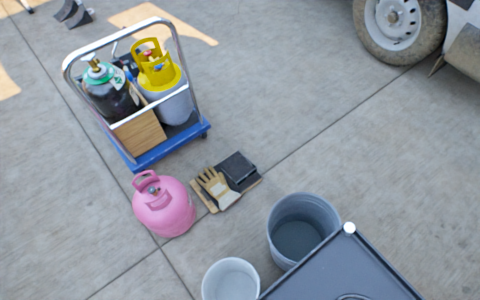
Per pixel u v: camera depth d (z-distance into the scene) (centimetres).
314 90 203.0
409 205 164.6
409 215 161.9
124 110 133.6
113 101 126.8
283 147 181.3
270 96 200.0
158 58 139.4
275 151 179.9
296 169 174.4
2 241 152.4
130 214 160.1
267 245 153.4
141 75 142.4
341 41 226.5
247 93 200.9
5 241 152.4
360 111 195.1
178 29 230.3
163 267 147.5
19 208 160.8
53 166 173.1
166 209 128.8
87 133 184.5
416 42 184.5
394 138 185.5
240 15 239.2
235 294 141.8
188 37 226.2
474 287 144.9
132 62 187.6
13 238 153.2
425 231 157.8
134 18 235.7
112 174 171.9
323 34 229.9
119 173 171.5
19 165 173.0
